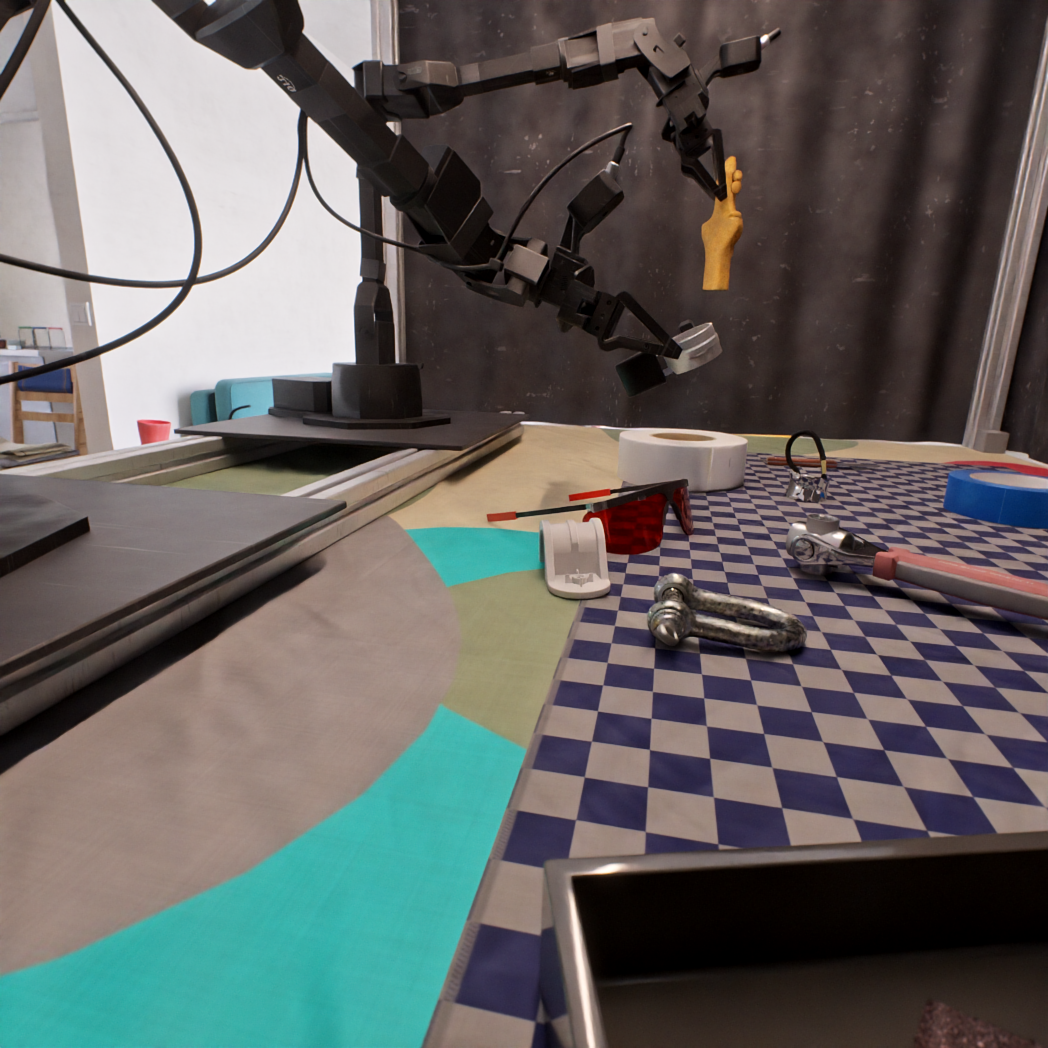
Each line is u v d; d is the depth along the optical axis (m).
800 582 0.469
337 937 0.182
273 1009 0.162
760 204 1.182
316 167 3.642
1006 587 0.391
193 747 0.264
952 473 0.709
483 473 0.834
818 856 0.163
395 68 0.804
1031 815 0.236
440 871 0.205
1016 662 0.355
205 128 2.816
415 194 0.550
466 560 0.499
